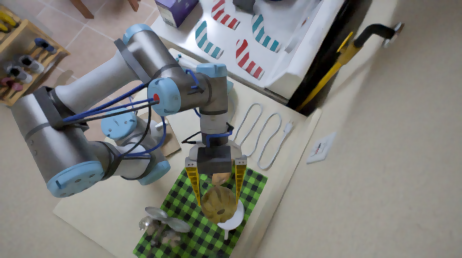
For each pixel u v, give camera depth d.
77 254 0.596
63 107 0.348
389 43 0.429
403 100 0.282
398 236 0.183
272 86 0.773
